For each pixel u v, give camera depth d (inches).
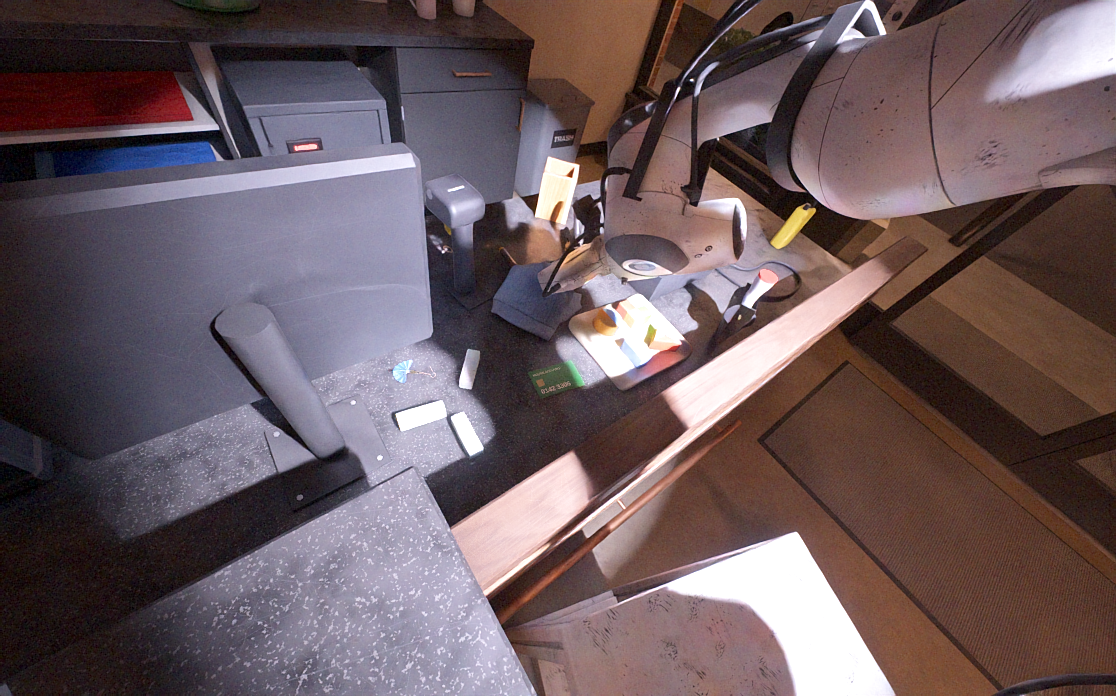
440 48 59.73
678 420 18.84
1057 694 54.32
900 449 75.55
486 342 26.07
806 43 10.93
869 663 19.29
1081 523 73.06
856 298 28.82
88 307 9.93
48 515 16.03
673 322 31.20
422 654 10.82
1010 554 66.49
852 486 67.98
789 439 71.24
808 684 18.20
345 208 11.96
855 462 71.29
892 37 8.91
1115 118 6.59
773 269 39.09
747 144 104.17
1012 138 7.40
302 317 13.99
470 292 27.98
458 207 22.40
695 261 18.29
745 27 204.08
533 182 93.43
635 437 17.76
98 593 14.97
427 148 70.13
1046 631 59.54
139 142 60.97
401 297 16.14
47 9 39.43
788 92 10.57
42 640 13.95
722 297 34.54
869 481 69.40
